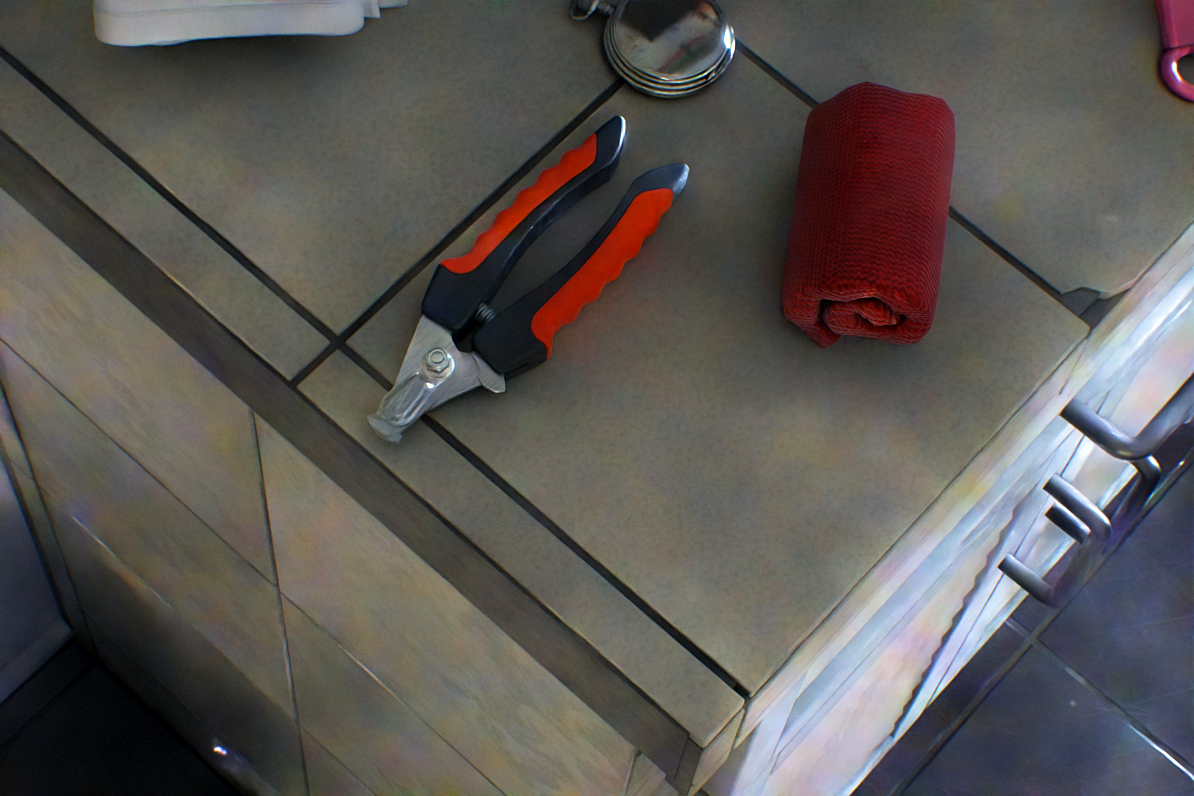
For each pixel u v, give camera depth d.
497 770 1.094
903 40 0.993
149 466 1.159
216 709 1.471
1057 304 0.948
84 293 1.026
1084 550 1.281
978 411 0.927
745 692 0.879
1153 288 1.013
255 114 0.960
